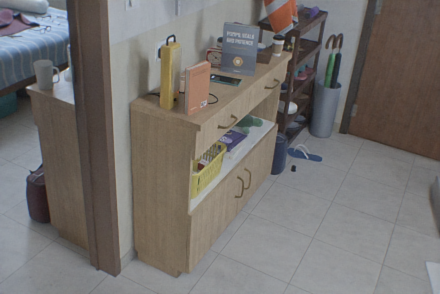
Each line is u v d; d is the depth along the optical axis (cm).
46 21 408.9
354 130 367.9
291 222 273.8
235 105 213.3
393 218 283.5
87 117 187.2
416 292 232.6
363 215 284.1
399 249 259.6
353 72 347.1
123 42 179.2
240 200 263.9
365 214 285.1
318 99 351.6
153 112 190.4
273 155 308.6
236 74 229.0
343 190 305.5
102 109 181.0
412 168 335.4
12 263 230.4
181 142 190.1
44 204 249.8
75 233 240.4
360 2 323.8
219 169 230.8
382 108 349.2
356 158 341.9
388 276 241.0
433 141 341.1
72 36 172.0
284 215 278.9
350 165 332.9
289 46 319.0
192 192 211.4
